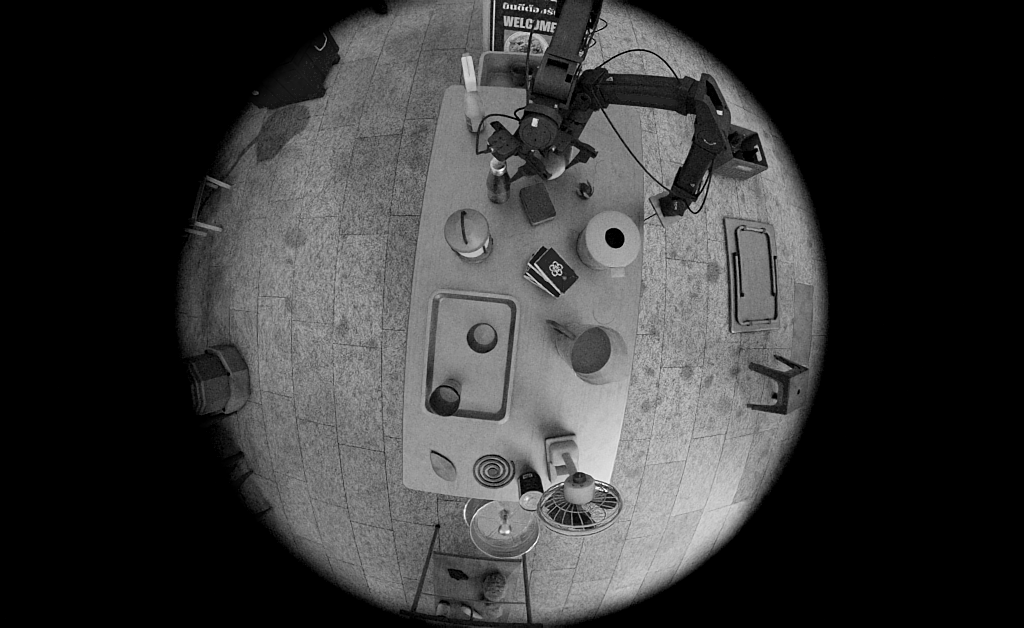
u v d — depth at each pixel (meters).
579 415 0.764
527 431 0.764
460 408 0.763
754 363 1.502
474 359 0.763
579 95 0.494
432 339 0.752
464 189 0.764
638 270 0.764
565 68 0.419
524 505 0.665
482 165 0.764
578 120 0.581
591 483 0.530
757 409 1.421
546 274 0.665
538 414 0.764
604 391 0.764
